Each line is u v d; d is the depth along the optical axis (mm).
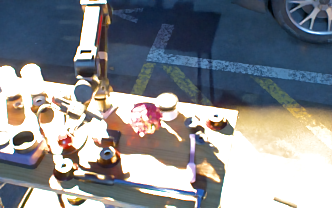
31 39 3260
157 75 2902
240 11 3393
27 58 3098
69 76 2937
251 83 2804
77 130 1462
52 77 2938
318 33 2983
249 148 2426
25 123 1595
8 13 3529
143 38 3202
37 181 1408
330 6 2846
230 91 2759
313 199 2178
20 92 1690
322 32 2976
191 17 3366
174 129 1540
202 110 1599
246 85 2793
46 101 1634
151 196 1348
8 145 1431
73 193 1373
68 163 1415
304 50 3016
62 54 3112
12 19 3464
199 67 2938
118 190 1369
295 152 2392
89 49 1370
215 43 3119
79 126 1452
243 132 2513
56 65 3026
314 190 2216
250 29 3219
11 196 2276
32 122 1597
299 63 2921
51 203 1915
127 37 3221
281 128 2521
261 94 2728
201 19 3340
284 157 2372
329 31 2959
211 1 3514
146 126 1457
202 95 2745
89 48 1372
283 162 2349
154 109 1477
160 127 1550
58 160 1465
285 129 2514
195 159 1441
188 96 2744
